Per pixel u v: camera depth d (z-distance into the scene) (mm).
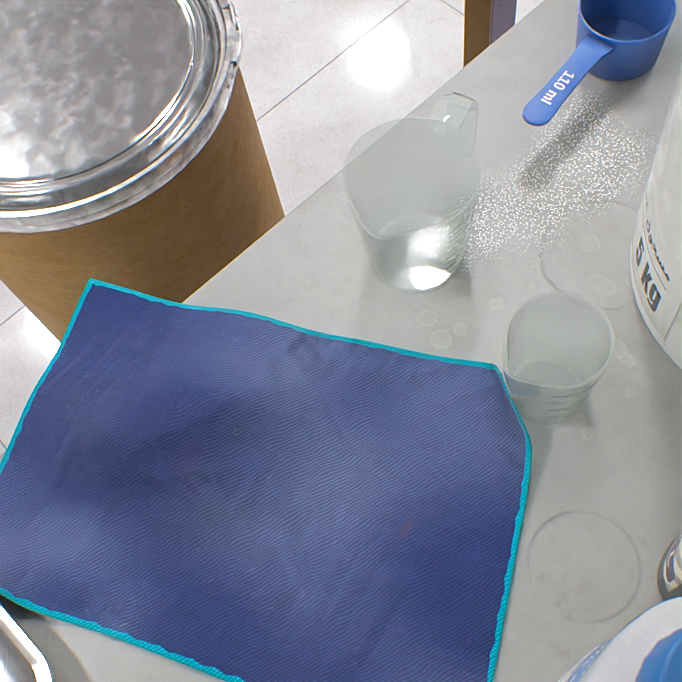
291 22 1869
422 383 548
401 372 552
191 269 1106
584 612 484
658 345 545
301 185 1692
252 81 1812
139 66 984
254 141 1124
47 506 536
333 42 1835
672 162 444
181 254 1071
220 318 563
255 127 1141
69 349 579
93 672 496
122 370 548
